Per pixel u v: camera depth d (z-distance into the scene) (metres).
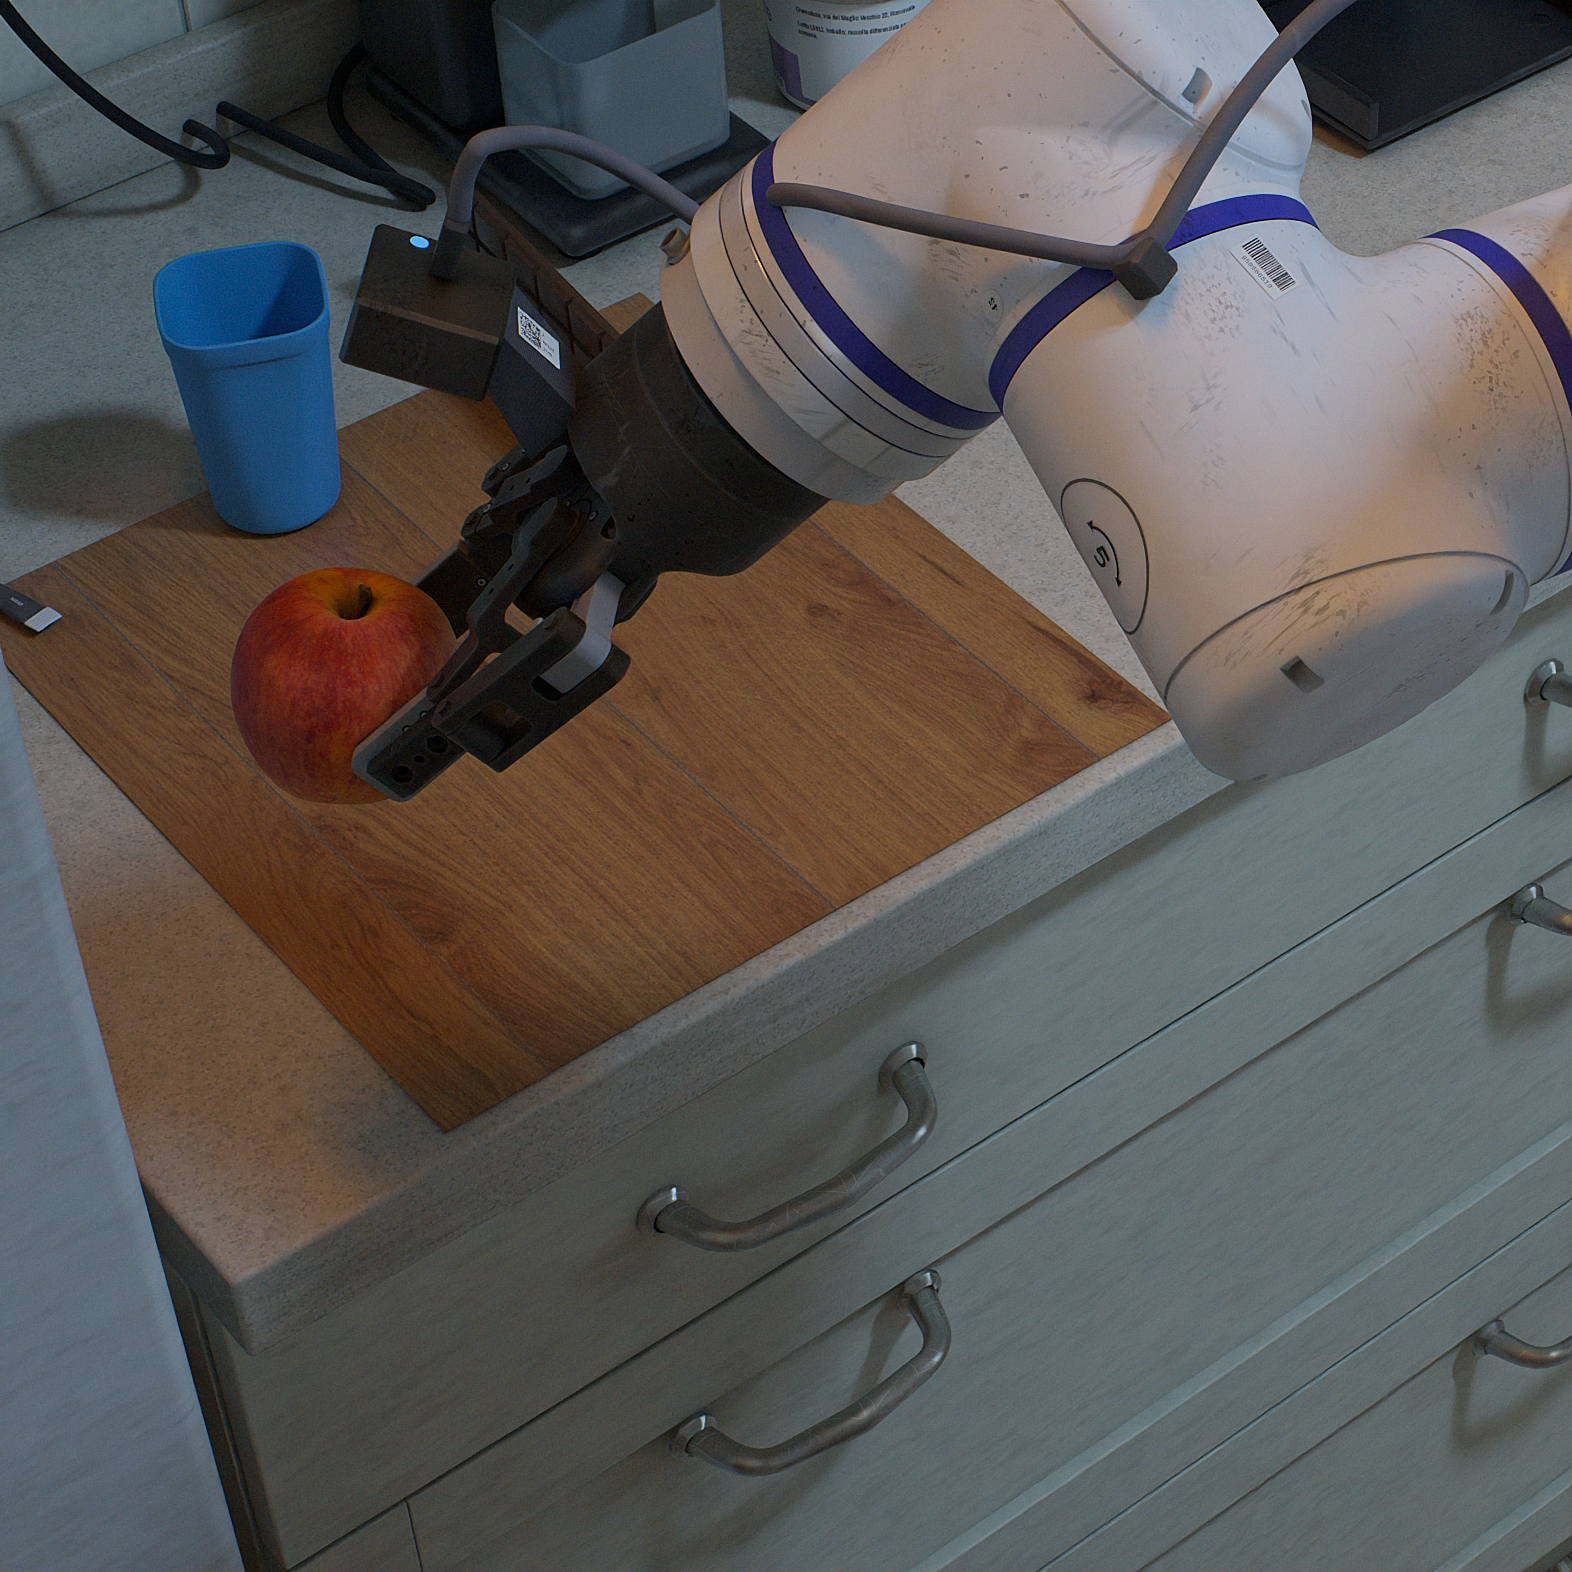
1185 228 1.019
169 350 1.444
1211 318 1.010
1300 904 1.609
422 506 1.531
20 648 1.459
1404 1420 1.940
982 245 1.020
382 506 1.530
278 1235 1.255
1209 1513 1.831
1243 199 1.030
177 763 1.416
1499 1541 2.076
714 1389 1.497
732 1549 1.578
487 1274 1.363
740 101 1.755
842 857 1.394
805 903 1.376
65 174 1.666
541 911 1.368
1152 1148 1.642
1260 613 0.992
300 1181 1.273
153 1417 1.215
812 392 1.068
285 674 1.146
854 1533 1.636
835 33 1.709
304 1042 1.318
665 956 1.354
